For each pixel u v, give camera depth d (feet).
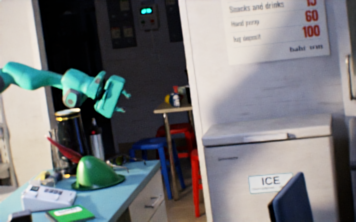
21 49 18.804
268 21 17.673
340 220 16.827
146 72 28.911
